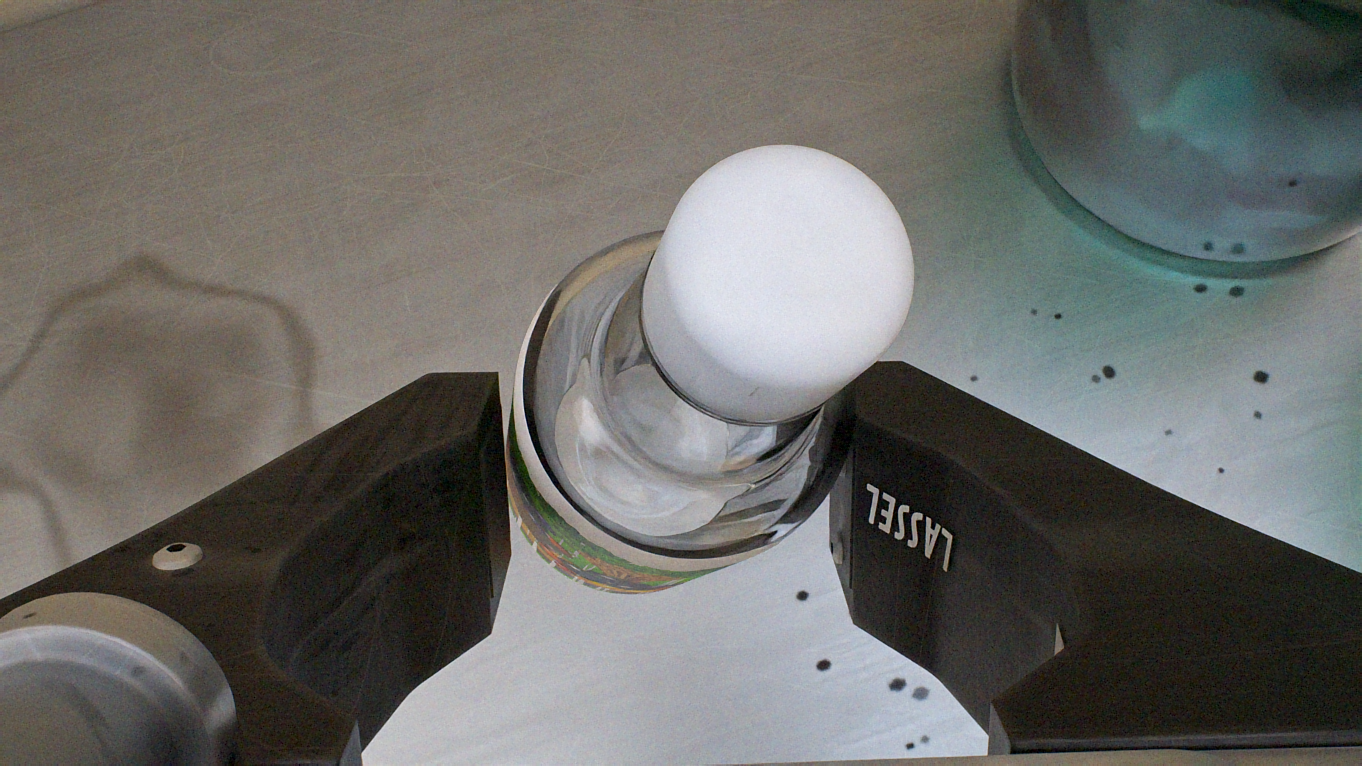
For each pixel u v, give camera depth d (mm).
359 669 113
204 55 461
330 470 117
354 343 418
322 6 465
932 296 413
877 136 435
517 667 379
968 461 116
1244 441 391
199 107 453
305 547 103
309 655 104
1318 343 401
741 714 371
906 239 87
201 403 413
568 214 430
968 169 429
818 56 447
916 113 437
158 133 450
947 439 121
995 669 112
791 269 83
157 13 468
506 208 432
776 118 439
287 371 416
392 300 423
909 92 440
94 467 408
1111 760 53
